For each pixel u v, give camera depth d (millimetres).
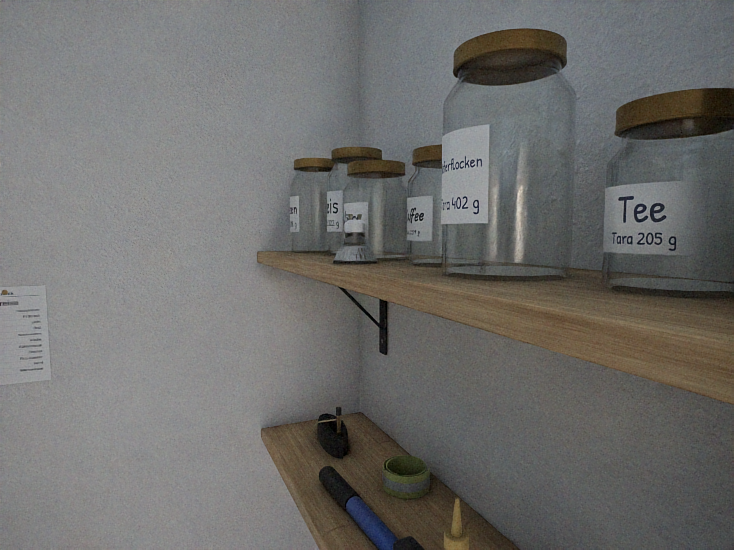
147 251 777
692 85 346
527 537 523
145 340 785
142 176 765
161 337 795
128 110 750
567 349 206
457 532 410
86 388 755
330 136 887
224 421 848
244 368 855
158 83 764
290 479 681
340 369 931
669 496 373
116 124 744
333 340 921
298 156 866
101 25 726
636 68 386
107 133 740
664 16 362
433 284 311
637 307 216
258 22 819
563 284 309
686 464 359
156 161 772
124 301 768
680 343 161
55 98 709
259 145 836
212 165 807
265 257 767
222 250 824
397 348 794
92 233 743
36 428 731
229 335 840
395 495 634
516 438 534
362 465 721
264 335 865
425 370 713
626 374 405
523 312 231
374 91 839
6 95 684
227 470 857
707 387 153
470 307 270
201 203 805
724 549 336
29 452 730
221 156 812
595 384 434
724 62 325
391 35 773
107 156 743
